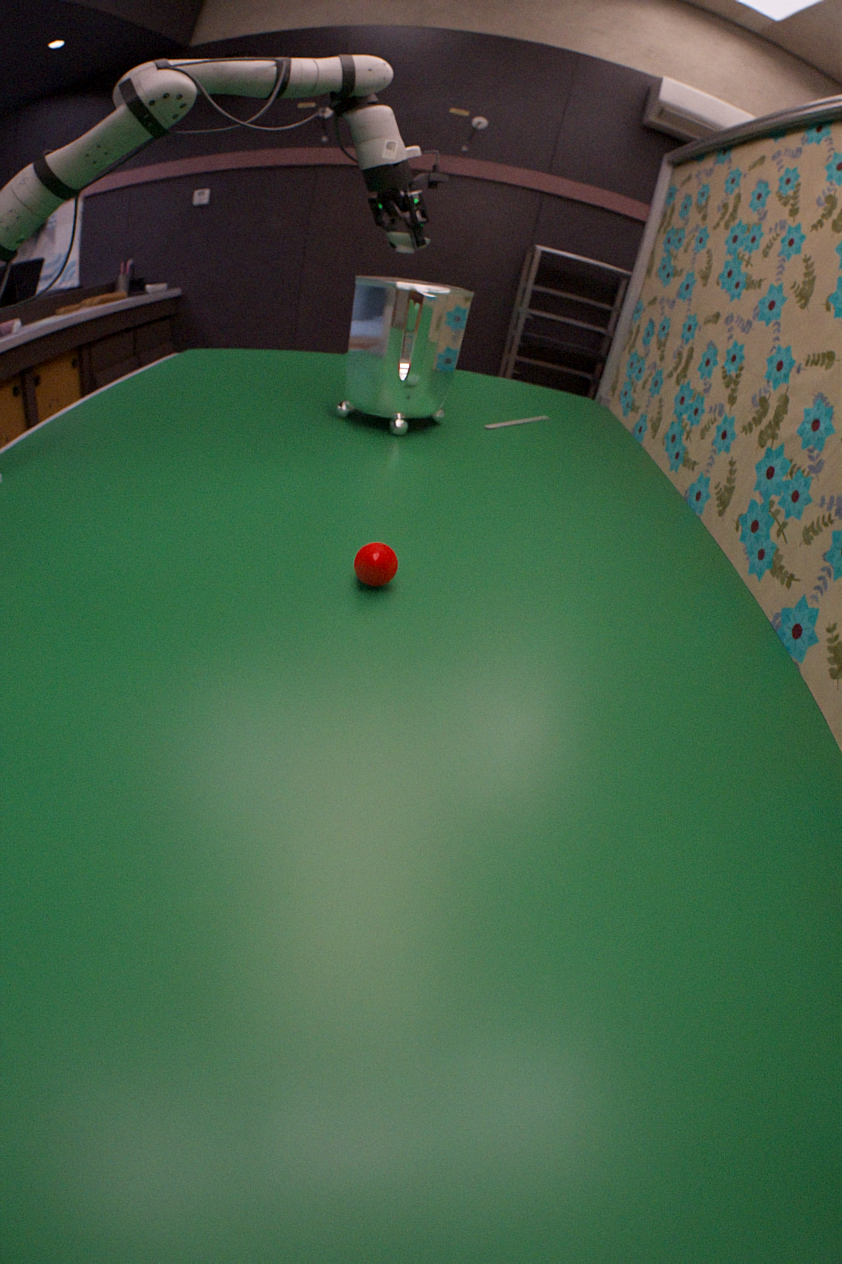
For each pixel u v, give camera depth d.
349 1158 0.168
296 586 0.482
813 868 0.343
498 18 0.989
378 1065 0.211
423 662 0.439
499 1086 0.211
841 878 0.337
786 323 0.556
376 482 0.677
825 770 0.432
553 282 2.103
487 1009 0.245
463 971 0.260
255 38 0.970
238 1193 0.137
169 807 0.294
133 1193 0.115
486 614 0.504
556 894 0.306
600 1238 0.139
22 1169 0.092
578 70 1.212
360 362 0.745
